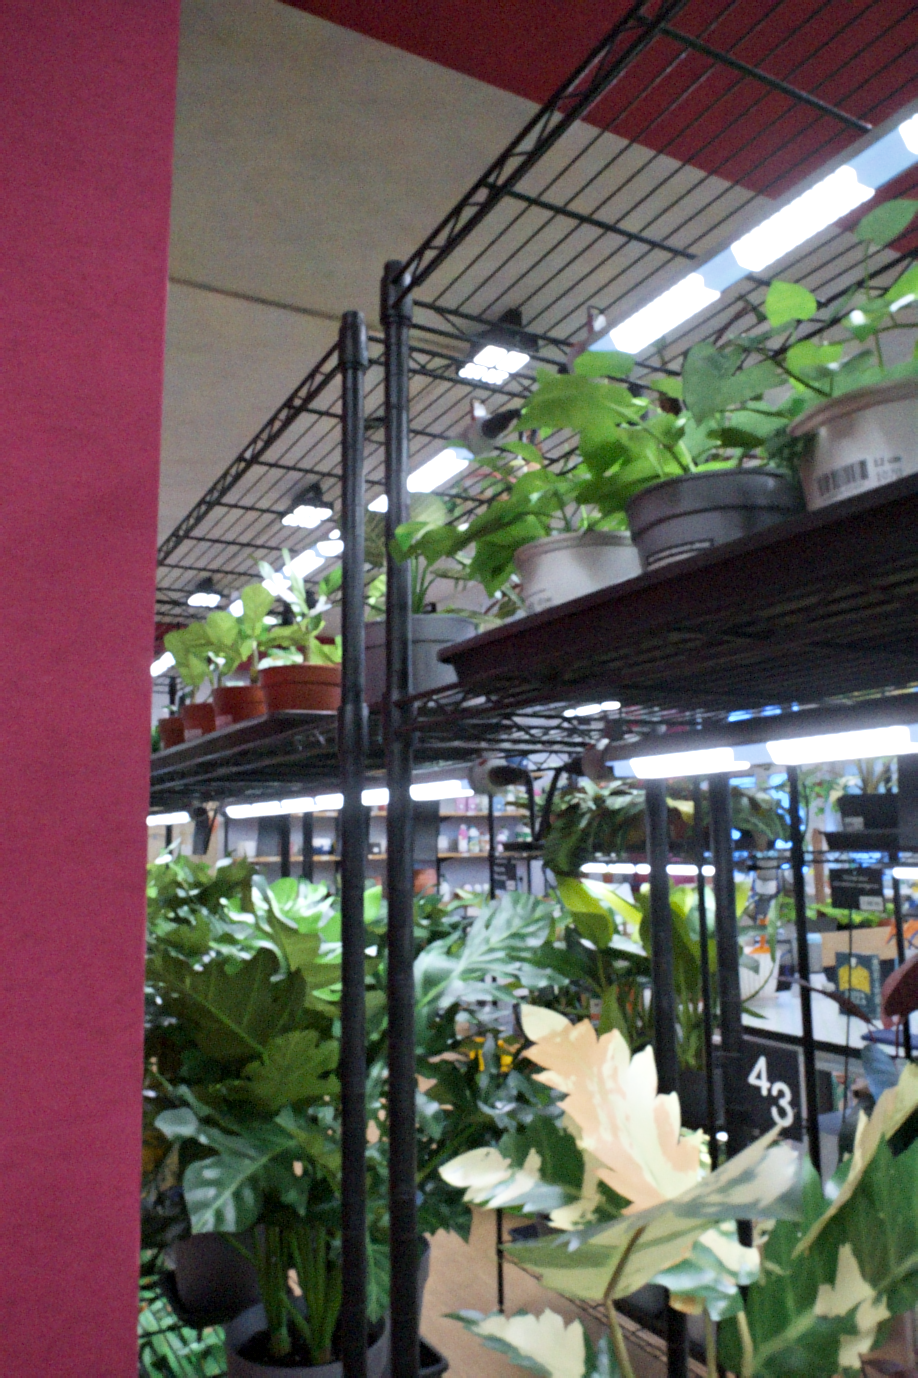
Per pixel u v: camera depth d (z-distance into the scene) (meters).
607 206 2.412
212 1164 0.805
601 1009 2.519
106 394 0.812
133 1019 0.753
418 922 1.238
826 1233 0.639
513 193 0.650
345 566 0.806
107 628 0.786
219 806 1.603
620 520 0.712
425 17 1.555
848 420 0.434
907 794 0.704
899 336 3.064
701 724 0.867
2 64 0.808
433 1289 2.990
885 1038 2.574
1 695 0.741
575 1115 0.689
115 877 0.762
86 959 0.743
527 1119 1.054
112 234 0.834
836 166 0.569
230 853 1.933
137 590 0.802
